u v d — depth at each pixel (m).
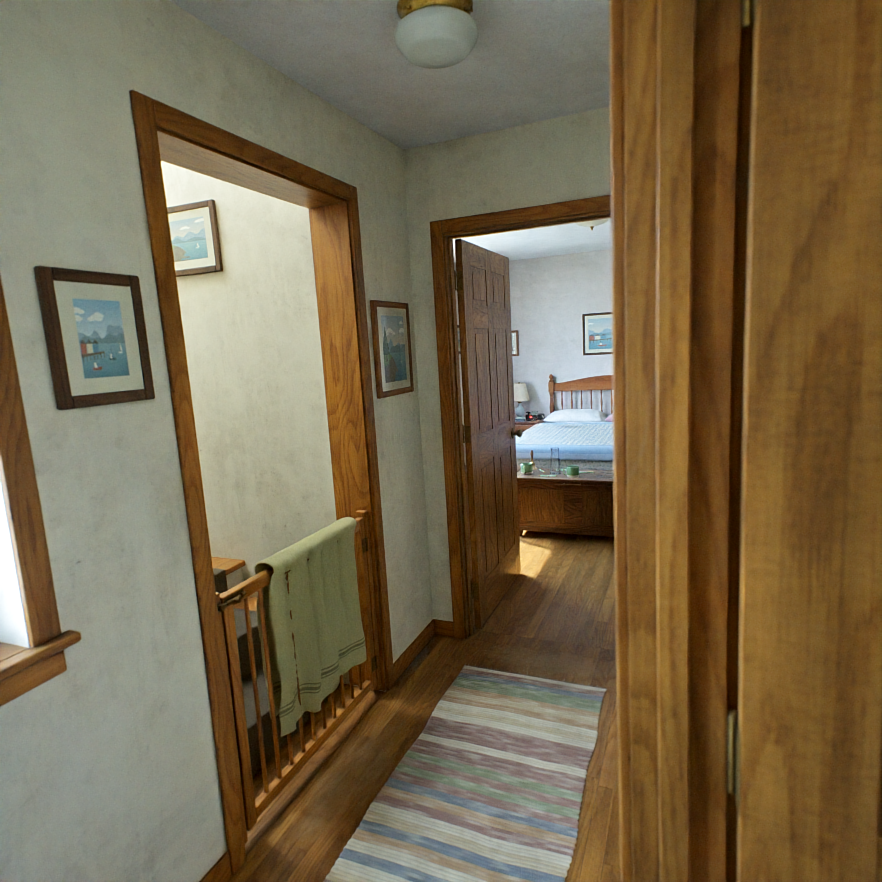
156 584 1.513
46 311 1.235
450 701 2.536
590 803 1.953
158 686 1.523
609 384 6.501
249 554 2.824
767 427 0.541
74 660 1.317
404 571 2.819
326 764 2.206
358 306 2.390
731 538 0.615
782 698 0.576
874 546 0.525
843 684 0.553
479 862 1.752
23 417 1.198
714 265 0.572
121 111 1.417
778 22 0.491
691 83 0.546
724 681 0.633
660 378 0.597
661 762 0.663
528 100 2.297
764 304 0.526
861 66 0.475
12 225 1.193
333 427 2.522
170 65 1.548
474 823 1.892
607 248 6.276
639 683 0.669
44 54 1.253
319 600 2.160
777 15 0.490
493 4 1.639
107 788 1.396
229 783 1.740
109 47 1.389
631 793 0.696
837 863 0.582
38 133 1.240
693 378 0.595
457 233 2.737
